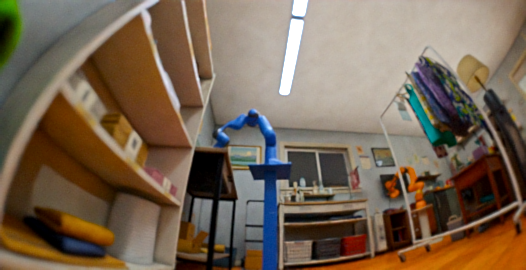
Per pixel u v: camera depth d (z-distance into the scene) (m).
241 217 2.569
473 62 0.867
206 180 1.315
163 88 0.720
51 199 0.356
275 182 1.462
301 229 2.494
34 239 0.158
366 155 3.290
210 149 1.181
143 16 0.452
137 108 0.822
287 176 1.621
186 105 1.322
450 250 0.681
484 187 0.865
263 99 2.958
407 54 1.994
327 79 2.560
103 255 0.346
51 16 0.278
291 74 2.480
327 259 1.895
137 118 0.889
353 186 2.681
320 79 2.571
